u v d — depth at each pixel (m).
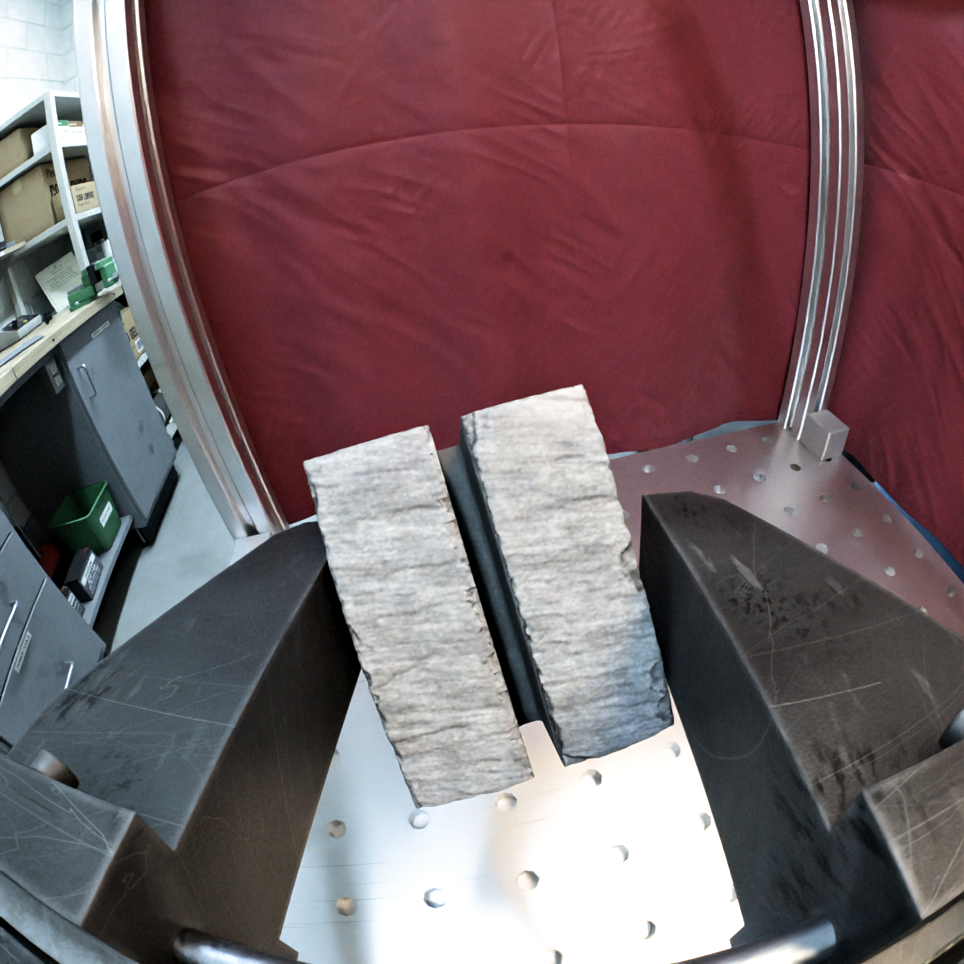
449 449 0.105
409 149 0.287
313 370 0.375
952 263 0.237
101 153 0.190
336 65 0.234
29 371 0.959
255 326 0.343
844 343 0.401
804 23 0.219
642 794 0.234
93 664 1.012
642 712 0.075
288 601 0.069
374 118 0.268
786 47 0.248
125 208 0.225
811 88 0.263
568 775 0.251
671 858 0.199
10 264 1.204
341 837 0.228
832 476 0.416
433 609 0.076
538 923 0.181
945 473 0.304
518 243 0.342
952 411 0.281
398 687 0.074
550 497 0.078
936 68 0.147
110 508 1.383
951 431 0.287
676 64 0.261
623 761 0.252
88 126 0.174
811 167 0.316
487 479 0.077
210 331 0.318
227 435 0.334
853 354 0.392
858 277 0.352
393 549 0.076
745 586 0.060
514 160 0.303
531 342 0.396
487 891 0.200
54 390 1.091
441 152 0.288
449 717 0.074
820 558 0.062
